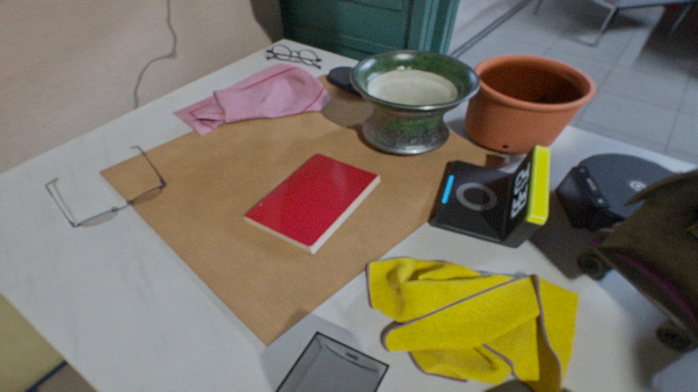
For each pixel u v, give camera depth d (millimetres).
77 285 479
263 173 619
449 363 396
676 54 2463
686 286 413
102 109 784
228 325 443
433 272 465
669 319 448
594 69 2313
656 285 429
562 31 2702
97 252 514
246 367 409
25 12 600
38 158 651
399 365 411
